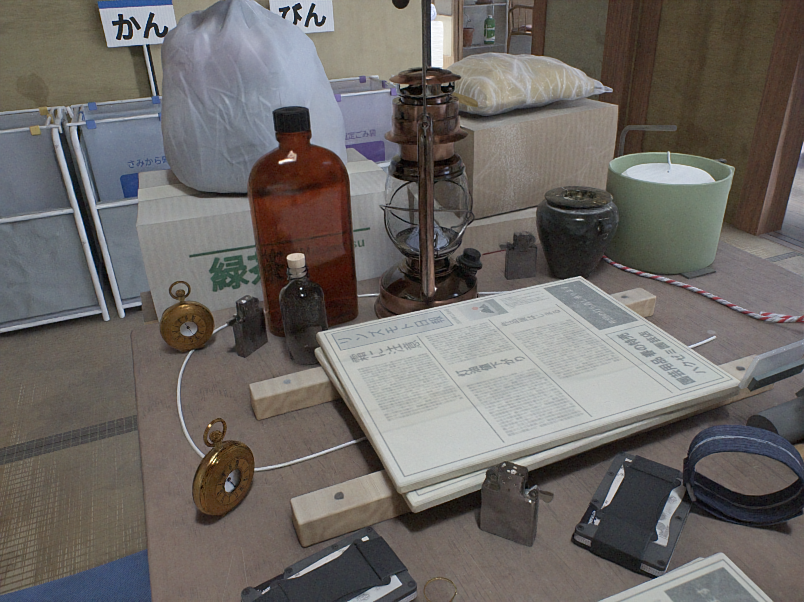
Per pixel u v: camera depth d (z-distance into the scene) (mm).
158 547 407
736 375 513
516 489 382
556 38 3056
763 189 2180
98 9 1838
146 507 438
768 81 2081
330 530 404
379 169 817
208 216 686
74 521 1177
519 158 825
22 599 1029
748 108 2183
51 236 1704
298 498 410
